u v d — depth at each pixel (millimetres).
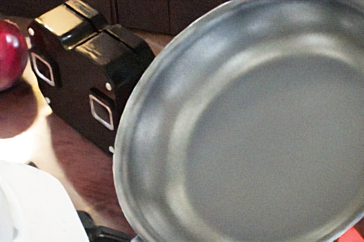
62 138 785
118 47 716
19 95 826
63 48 731
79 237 514
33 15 1977
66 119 793
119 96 709
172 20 1881
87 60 711
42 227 474
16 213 434
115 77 703
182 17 1868
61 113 795
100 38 725
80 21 742
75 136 786
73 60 729
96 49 715
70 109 777
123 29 732
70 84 754
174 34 1904
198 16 1853
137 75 712
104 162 762
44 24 741
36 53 767
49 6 1946
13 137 788
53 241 477
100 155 768
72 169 758
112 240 580
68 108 779
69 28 736
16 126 798
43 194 503
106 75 701
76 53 719
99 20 747
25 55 812
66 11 753
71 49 726
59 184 538
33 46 769
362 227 701
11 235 421
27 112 810
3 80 803
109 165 759
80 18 745
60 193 529
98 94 722
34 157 770
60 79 763
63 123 798
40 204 490
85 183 746
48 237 474
